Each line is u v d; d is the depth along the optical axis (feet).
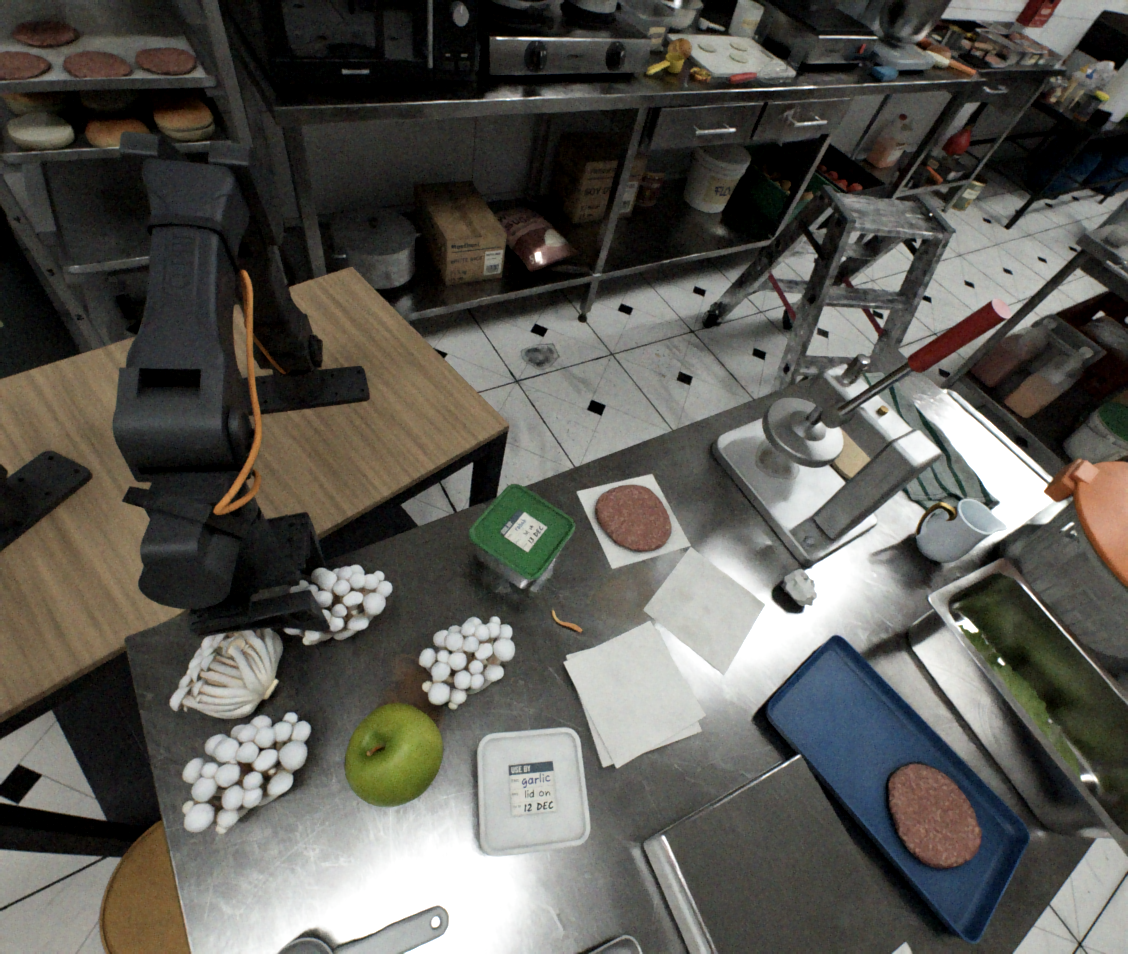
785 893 1.782
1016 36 10.253
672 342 8.105
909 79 7.480
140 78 3.630
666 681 2.272
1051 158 13.687
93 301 4.719
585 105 5.264
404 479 2.742
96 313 4.655
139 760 3.768
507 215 7.248
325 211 6.870
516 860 1.859
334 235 5.917
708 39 6.645
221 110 5.586
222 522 1.381
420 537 2.449
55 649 2.053
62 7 4.066
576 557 2.543
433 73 4.625
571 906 1.817
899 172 10.895
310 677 2.050
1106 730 2.360
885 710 2.403
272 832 1.777
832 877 1.833
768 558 2.744
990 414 8.640
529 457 6.449
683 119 5.986
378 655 2.140
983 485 3.281
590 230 7.892
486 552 2.264
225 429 1.361
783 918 1.743
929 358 2.017
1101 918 4.838
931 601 2.378
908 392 3.719
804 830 1.897
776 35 6.977
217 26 3.575
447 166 7.222
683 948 1.812
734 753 2.190
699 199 8.680
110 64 3.698
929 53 8.102
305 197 4.720
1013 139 14.241
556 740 1.914
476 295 6.640
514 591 2.394
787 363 6.791
